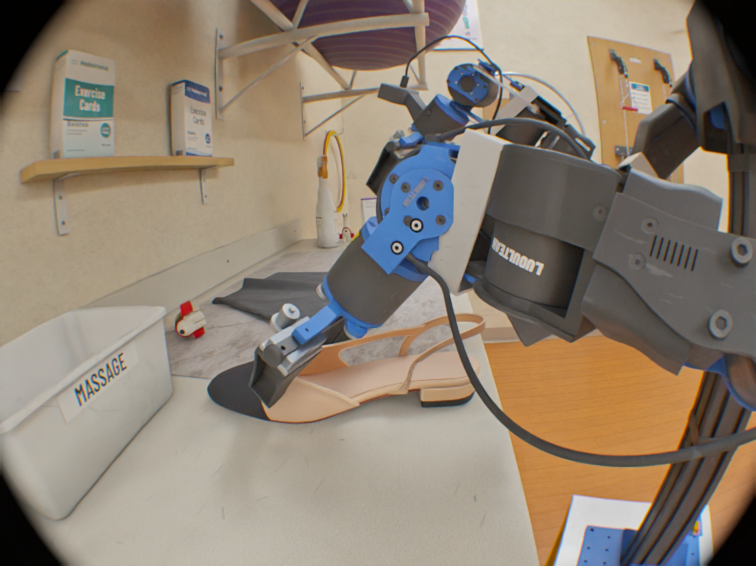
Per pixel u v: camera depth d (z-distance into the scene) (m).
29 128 0.280
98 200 0.438
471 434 0.266
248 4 0.842
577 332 0.146
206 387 0.352
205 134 0.670
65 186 0.366
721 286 0.083
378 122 2.110
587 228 0.135
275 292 0.679
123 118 0.469
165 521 0.176
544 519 0.991
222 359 0.414
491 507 0.192
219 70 0.749
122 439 0.237
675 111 0.316
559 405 1.621
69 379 0.181
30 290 0.311
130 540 0.153
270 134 1.101
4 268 0.267
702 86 0.231
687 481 0.279
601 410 1.512
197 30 0.631
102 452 0.208
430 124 0.448
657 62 1.695
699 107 0.255
